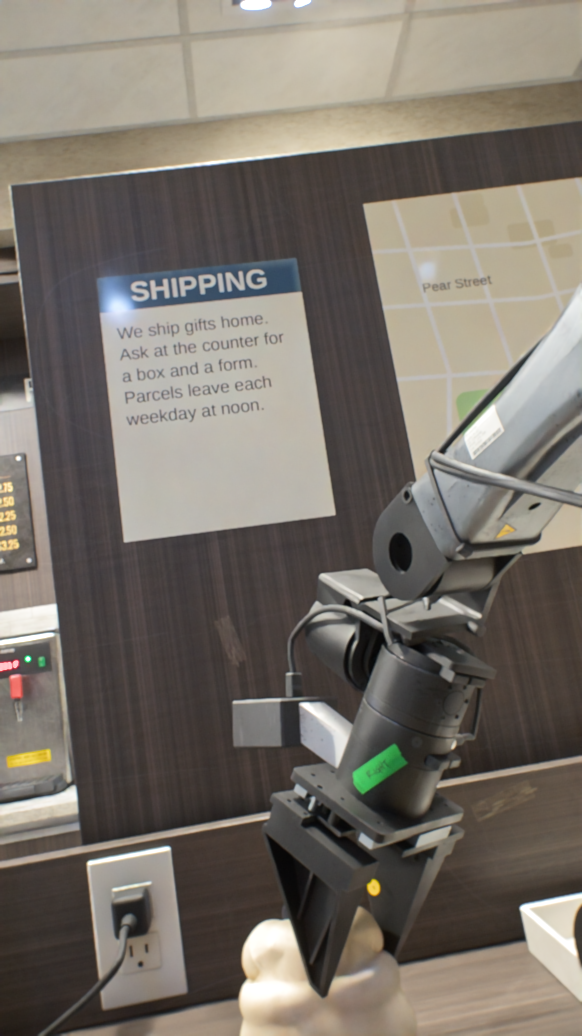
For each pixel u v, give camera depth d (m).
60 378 0.786
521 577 0.774
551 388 0.344
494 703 0.750
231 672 0.742
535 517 0.410
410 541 0.446
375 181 0.846
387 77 2.375
